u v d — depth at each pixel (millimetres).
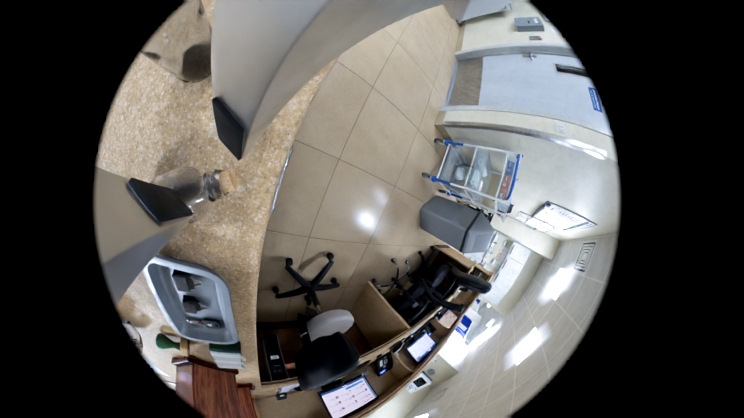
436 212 1470
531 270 2191
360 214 1196
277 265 958
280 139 99
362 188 1117
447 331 1451
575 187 419
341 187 1023
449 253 2168
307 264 1096
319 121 788
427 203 1643
